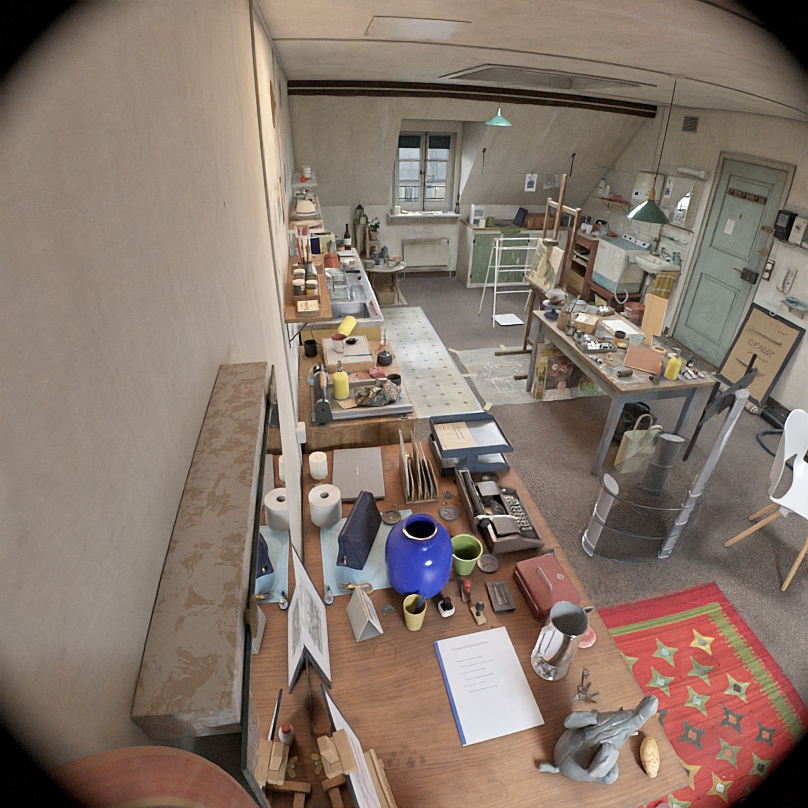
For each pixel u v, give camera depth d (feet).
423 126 18.938
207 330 1.861
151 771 0.563
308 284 6.512
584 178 20.182
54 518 0.680
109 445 0.911
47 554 0.647
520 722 3.887
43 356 0.691
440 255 21.801
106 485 0.878
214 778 0.710
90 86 0.849
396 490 6.436
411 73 11.669
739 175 13.158
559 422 12.191
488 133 17.020
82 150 0.833
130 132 1.092
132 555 0.959
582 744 3.341
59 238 0.752
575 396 13.213
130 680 0.851
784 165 11.464
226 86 2.580
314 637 4.088
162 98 1.357
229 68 2.697
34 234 0.671
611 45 5.844
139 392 1.099
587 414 12.550
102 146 0.928
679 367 9.146
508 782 3.469
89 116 0.856
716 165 13.913
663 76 8.177
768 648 6.689
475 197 20.716
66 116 0.758
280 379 4.894
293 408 6.282
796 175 11.180
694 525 9.093
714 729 5.685
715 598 7.578
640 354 9.947
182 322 1.515
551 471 10.503
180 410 1.420
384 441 7.581
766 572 8.010
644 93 12.155
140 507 1.037
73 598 0.701
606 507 7.815
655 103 15.232
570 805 3.291
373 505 5.662
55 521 0.682
